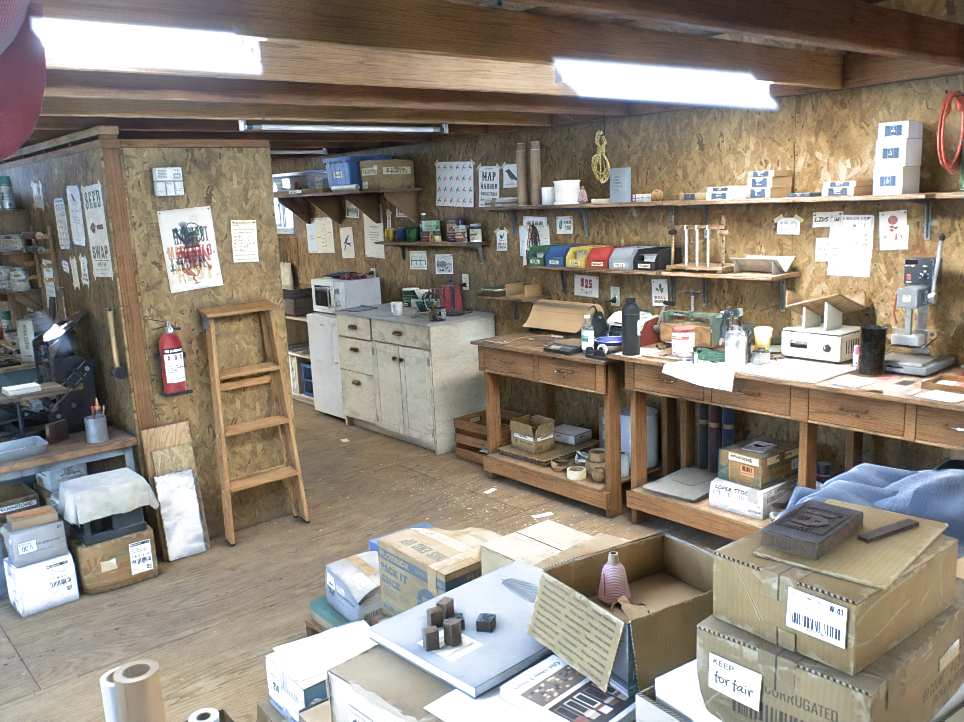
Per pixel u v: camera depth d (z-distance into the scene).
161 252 4.140
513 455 5.057
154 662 2.512
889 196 3.504
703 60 3.133
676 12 2.068
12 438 4.147
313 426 6.624
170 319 4.207
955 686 1.131
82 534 3.865
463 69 3.184
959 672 1.133
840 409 3.373
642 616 1.375
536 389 5.721
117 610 3.722
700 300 4.604
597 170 5.007
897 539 1.095
